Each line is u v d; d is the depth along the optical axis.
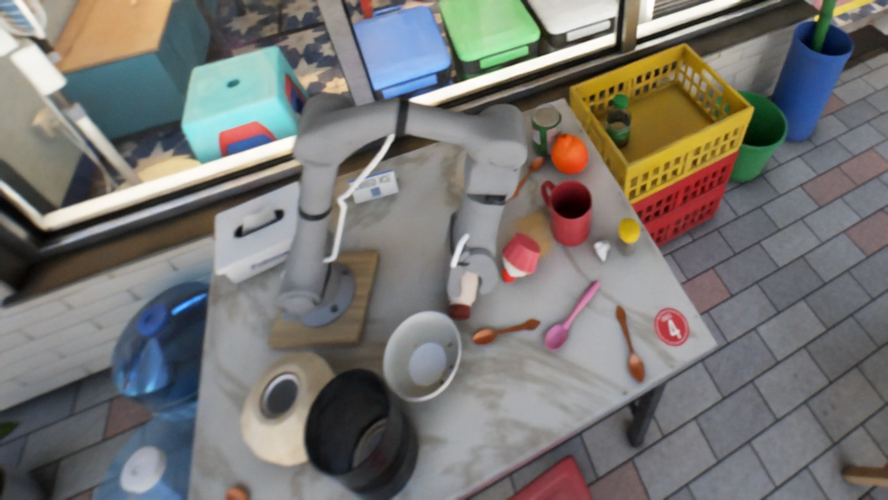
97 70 1.819
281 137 1.550
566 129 1.153
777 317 1.471
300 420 0.640
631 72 1.563
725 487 1.170
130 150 2.015
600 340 0.800
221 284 0.880
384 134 0.591
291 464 0.668
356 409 0.668
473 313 0.837
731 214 1.744
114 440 1.258
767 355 1.391
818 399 1.304
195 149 1.446
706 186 1.560
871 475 1.092
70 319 1.235
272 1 2.856
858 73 2.286
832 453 1.213
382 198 1.017
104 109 1.910
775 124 1.824
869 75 2.274
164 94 1.981
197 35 2.351
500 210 0.704
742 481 1.177
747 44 1.868
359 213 0.991
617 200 1.003
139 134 2.051
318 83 2.313
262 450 0.625
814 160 1.913
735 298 1.518
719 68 1.885
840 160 1.910
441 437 0.702
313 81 2.324
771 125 1.848
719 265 1.601
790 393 1.317
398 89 1.610
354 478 0.550
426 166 1.079
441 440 0.699
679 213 1.568
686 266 1.602
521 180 1.046
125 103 1.933
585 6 1.863
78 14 2.042
